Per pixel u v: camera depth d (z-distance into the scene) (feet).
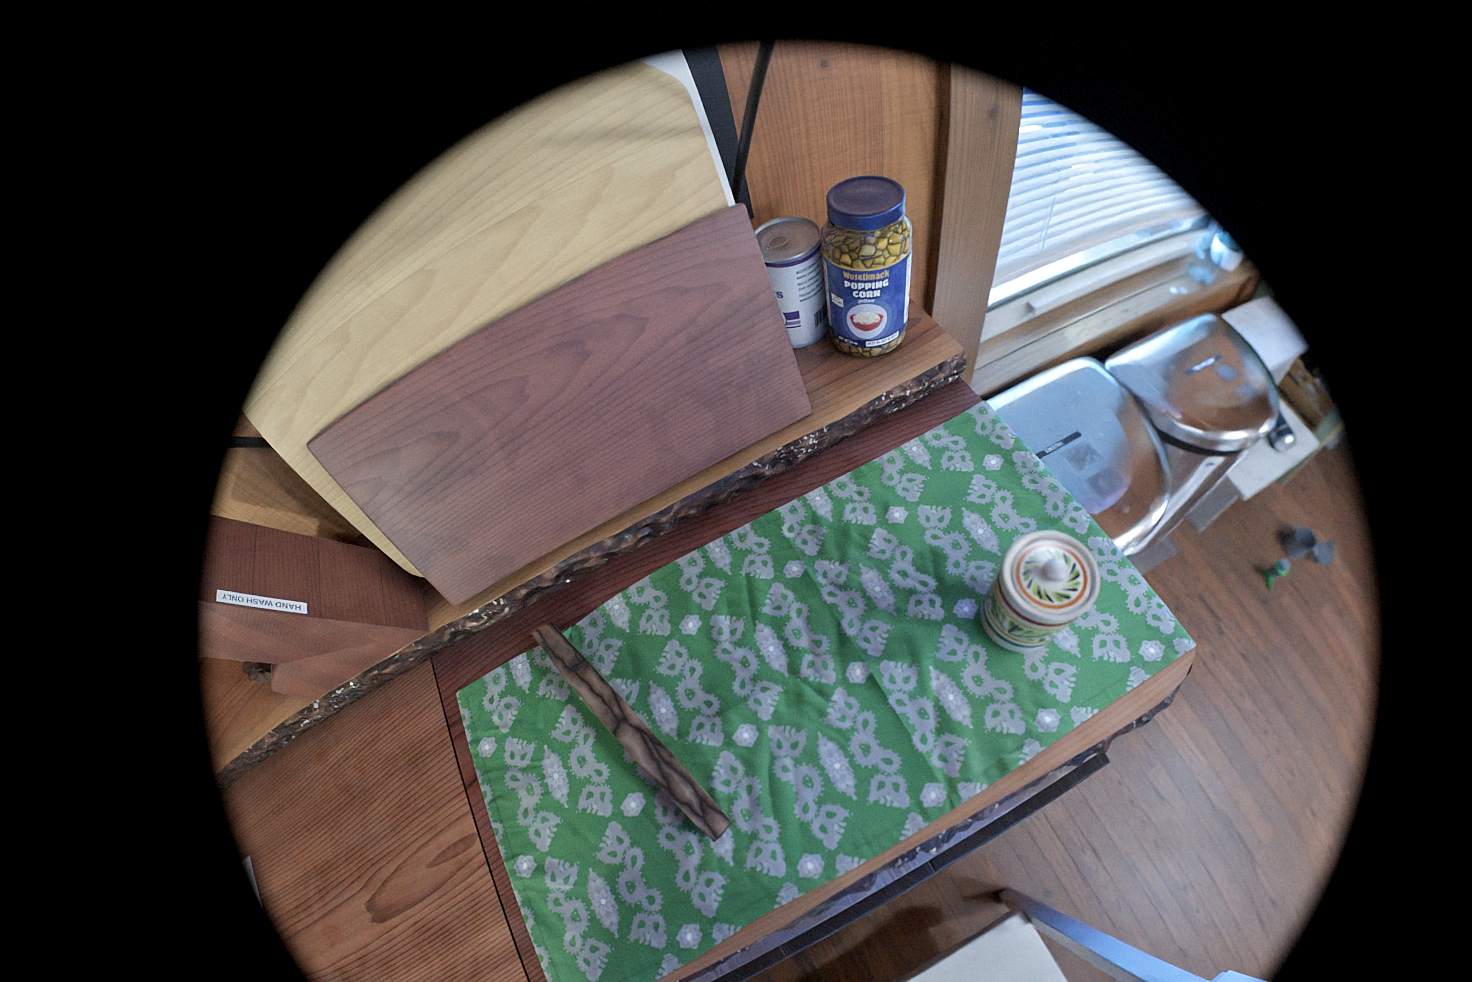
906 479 1.801
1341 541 4.439
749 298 1.484
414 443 1.365
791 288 1.661
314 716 1.742
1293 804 3.804
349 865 1.624
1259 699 4.135
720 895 1.447
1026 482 1.731
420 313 1.230
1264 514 4.662
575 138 1.103
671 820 1.534
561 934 1.465
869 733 1.537
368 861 1.619
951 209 2.018
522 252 1.245
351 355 1.211
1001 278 2.638
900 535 1.734
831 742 1.544
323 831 1.679
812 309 1.763
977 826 1.625
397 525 1.471
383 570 1.685
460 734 1.725
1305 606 4.312
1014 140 1.809
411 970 1.479
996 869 4.051
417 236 1.100
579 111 1.056
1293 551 4.412
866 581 1.697
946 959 3.253
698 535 1.847
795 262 1.573
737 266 1.418
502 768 1.661
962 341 2.811
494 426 1.428
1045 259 2.649
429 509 1.485
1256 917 3.577
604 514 1.713
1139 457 2.698
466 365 1.308
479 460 1.465
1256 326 3.511
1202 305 3.801
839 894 1.414
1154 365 3.108
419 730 1.754
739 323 1.517
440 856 1.593
